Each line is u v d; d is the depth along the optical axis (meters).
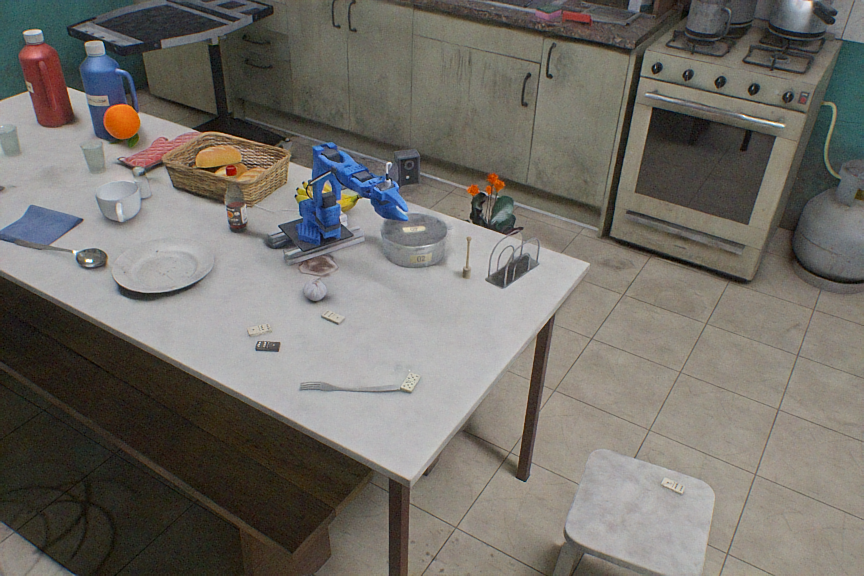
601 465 1.732
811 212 3.048
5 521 2.094
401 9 3.343
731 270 3.086
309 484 1.676
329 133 4.018
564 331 2.844
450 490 2.228
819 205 3.032
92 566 1.991
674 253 3.184
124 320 1.623
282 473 1.699
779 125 2.650
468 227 1.974
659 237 3.184
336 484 1.678
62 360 1.977
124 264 1.755
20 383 2.531
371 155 3.937
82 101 2.551
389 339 1.599
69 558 2.008
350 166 1.599
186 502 2.165
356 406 1.437
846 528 2.163
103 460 2.278
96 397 1.872
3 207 1.982
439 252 1.822
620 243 3.355
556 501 2.208
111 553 2.024
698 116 2.843
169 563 2.005
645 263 3.233
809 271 3.222
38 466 2.252
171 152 2.074
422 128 3.598
